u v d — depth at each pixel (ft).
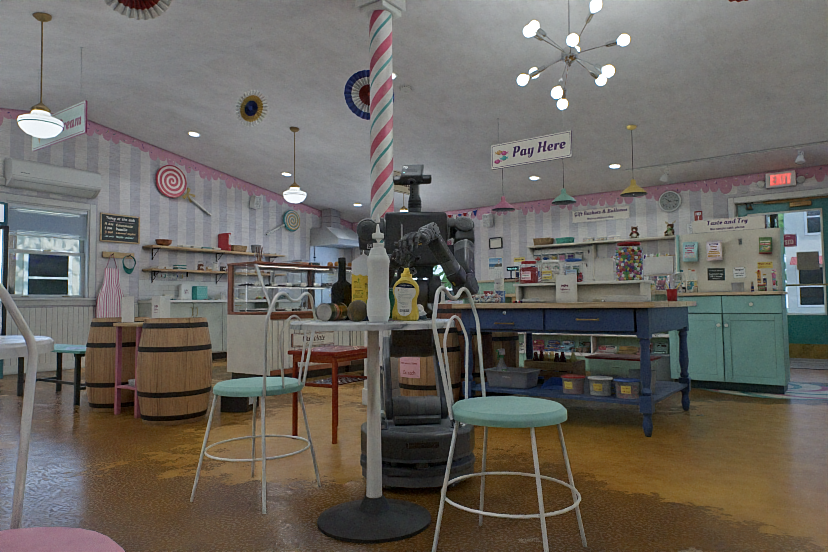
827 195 25.185
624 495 8.055
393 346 9.759
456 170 29.092
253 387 7.758
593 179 28.814
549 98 21.216
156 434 12.243
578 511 6.328
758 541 6.525
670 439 11.295
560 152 21.536
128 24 16.703
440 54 18.952
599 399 12.075
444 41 18.219
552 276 14.739
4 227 21.894
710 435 11.618
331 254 38.883
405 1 16.466
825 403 15.180
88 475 9.350
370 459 7.166
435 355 9.657
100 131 27.121
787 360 17.162
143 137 28.238
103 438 11.961
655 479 8.770
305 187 33.766
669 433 11.806
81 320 26.082
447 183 31.093
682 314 13.944
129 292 27.875
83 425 13.321
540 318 12.790
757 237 18.278
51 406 15.983
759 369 16.801
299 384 8.221
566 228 31.593
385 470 8.159
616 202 30.088
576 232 31.261
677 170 26.878
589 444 10.932
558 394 12.663
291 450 10.713
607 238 30.285
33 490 8.646
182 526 7.113
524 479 8.803
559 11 16.364
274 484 8.701
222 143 28.127
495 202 33.633
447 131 24.675
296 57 19.865
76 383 16.105
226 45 19.165
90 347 15.078
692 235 19.352
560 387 13.645
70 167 26.009
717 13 15.969
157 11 10.554
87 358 15.110
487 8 16.478
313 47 19.169
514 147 22.640
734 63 18.209
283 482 8.792
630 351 21.927
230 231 32.591
